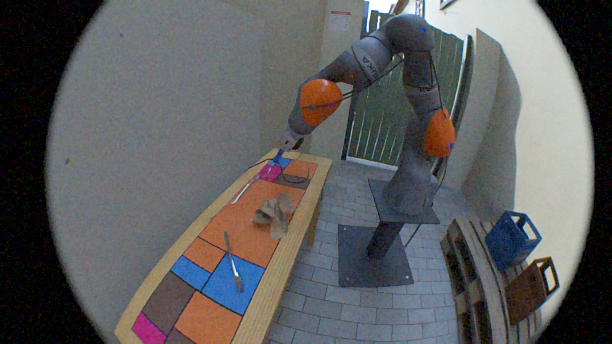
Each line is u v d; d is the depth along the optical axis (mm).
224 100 537
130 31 101
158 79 252
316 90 466
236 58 515
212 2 275
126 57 132
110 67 100
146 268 263
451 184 1944
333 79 538
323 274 917
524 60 527
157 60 224
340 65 452
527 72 551
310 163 824
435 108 486
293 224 492
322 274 916
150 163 296
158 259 317
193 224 418
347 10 1275
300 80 1257
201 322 198
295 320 652
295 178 699
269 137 992
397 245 1124
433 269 932
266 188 619
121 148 199
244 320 236
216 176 593
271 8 564
